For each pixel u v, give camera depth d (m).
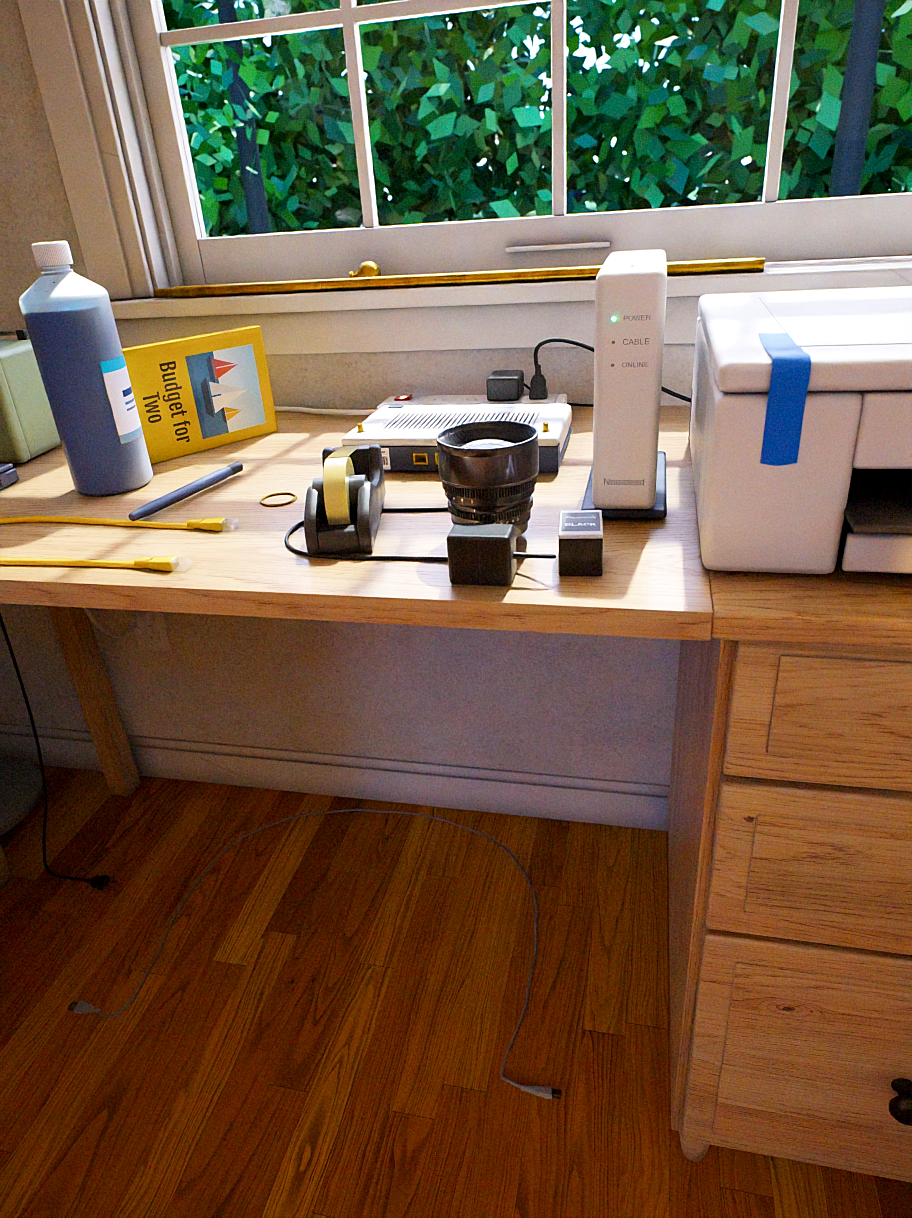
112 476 0.871
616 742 1.372
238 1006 1.168
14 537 0.786
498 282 1.040
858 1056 0.759
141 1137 1.011
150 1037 1.133
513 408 0.947
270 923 1.298
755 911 0.704
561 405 0.945
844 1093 0.787
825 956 0.713
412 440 0.865
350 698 1.457
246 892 1.360
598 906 1.285
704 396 0.671
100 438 0.851
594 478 0.703
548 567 0.645
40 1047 1.130
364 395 1.183
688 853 0.844
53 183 1.138
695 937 0.763
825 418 0.538
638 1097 1.015
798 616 0.552
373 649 1.395
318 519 0.692
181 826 1.515
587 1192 0.924
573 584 0.615
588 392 1.109
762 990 0.747
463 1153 0.970
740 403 0.546
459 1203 0.922
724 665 0.622
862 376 0.521
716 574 0.614
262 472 0.922
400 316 1.104
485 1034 1.104
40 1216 0.939
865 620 0.542
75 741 1.655
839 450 0.545
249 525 0.773
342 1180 0.952
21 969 1.250
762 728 0.619
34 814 1.573
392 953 1.231
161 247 1.179
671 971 1.046
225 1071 1.081
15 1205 0.951
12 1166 0.991
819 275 0.947
